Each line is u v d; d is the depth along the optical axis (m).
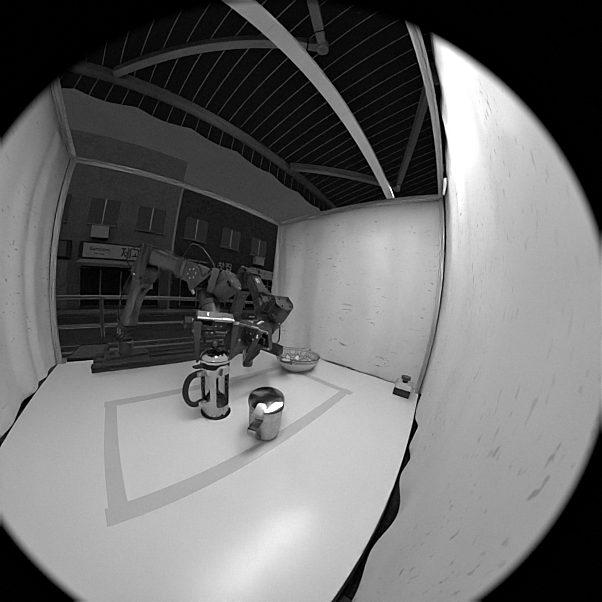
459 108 0.090
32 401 0.242
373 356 0.818
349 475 0.274
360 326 0.855
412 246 0.639
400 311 0.707
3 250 0.151
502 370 0.066
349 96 0.651
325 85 0.214
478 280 0.151
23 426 0.170
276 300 0.521
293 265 1.134
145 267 0.497
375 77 0.479
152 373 0.588
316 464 0.304
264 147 1.134
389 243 0.715
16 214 0.159
